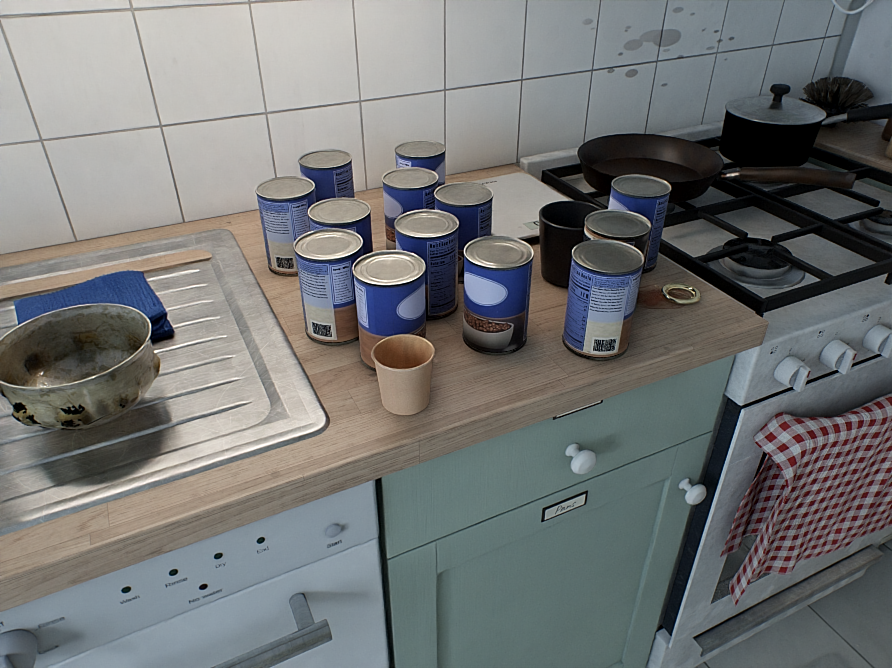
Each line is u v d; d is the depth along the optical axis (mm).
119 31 897
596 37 1219
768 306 876
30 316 799
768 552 1044
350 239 767
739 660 1415
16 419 625
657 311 847
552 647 1095
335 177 958
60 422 621
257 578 686
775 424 935
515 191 1119
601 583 1060
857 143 1360
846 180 1009
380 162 1154
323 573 733
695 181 1088
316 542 698
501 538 861
